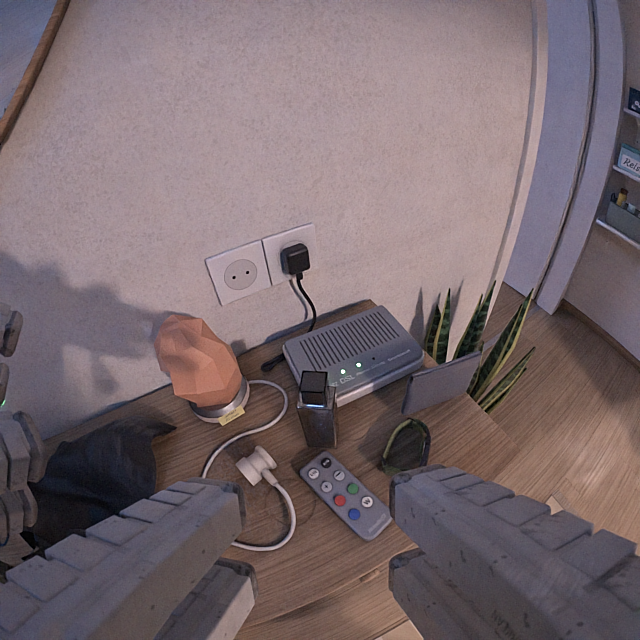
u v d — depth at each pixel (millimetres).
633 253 1016
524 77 422
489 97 426
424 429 369
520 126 507
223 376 374
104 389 426
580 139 939
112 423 369
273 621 684
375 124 380
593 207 1055
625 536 589
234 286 431
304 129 344
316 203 422
